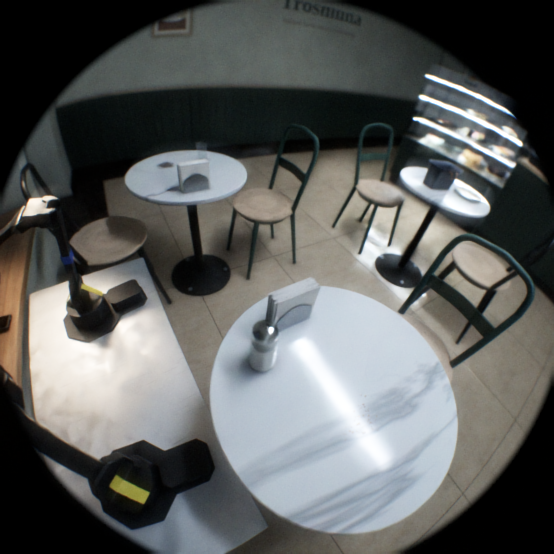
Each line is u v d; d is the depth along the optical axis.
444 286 0.936
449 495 0.978
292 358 0.608
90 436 0.608
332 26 2.756
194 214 1.381
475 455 1.106
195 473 0.552
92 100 2.156
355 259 2.047
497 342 1.619
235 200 1.577
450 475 1.043
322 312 0.714
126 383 0.722
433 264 0.946
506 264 2.306
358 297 0.769
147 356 0.789
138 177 1.139
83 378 0.710
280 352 0.615
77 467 0.378
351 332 0.678
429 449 0.491
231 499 0.564
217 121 2.990
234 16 2.235
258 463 0.452
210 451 0.633
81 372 0.721
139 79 2.271
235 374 0.566
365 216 2.538
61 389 0.675
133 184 1.090
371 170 3.446
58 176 2.105
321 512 0.405
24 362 0.727
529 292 0.692
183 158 1.327
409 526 0.893
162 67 2.301
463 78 3.693
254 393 0.542
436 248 2.309
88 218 2.049
